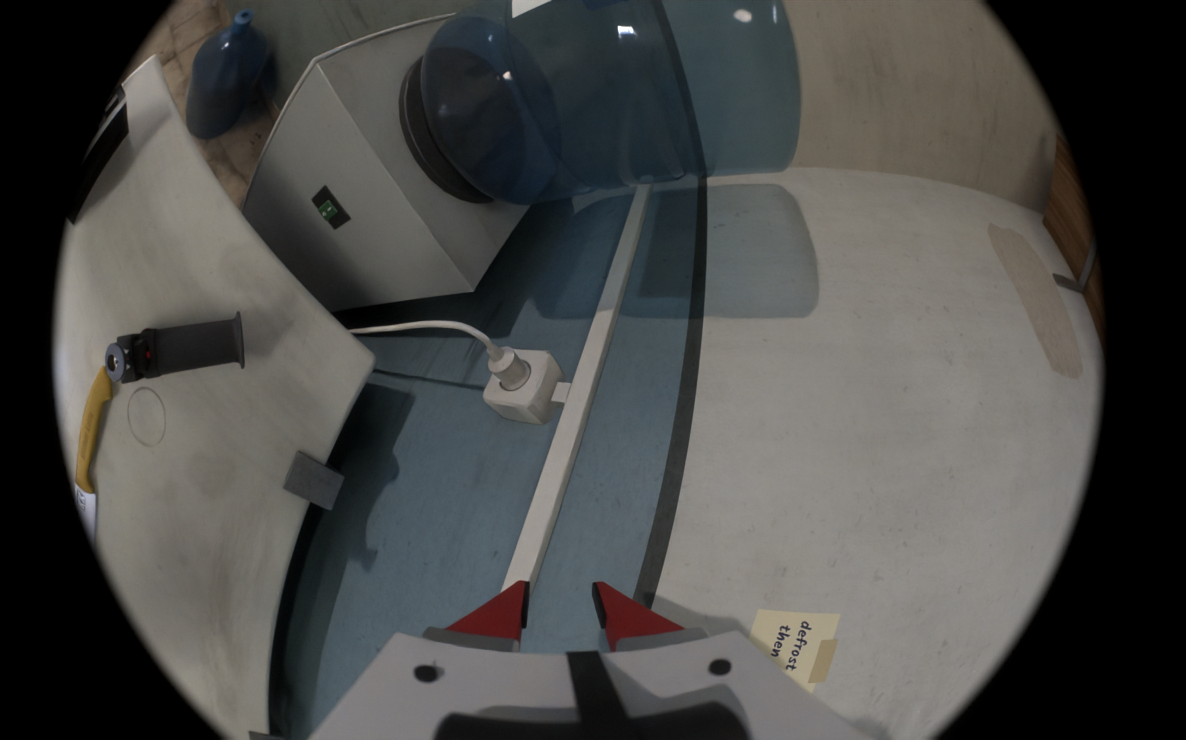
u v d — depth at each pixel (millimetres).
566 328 439
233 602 134
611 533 262
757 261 387
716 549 221
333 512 388
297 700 150
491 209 413
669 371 343
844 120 364
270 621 169
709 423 292
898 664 72
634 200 553
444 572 283
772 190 465
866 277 303
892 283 281
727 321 352
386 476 396
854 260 324
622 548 251
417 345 558
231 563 156
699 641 66
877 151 370
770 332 321
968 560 85
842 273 322
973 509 109
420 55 263
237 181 569
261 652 130
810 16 244
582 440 332
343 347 342
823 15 229
